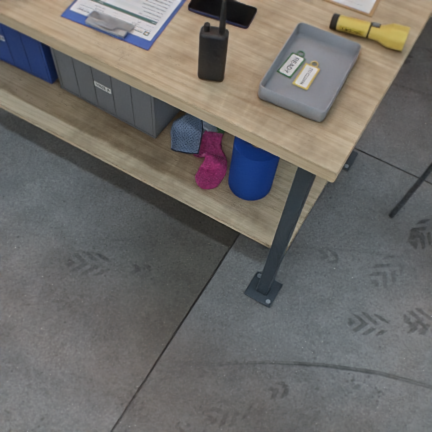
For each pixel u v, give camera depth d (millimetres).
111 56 1139
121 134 1730
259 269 1817
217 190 1645
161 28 1176
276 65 1129
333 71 1133
